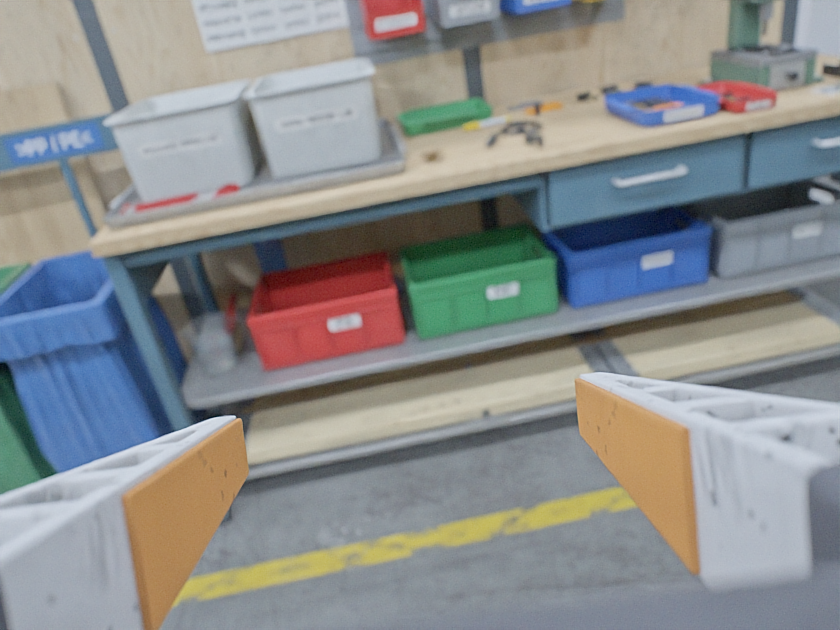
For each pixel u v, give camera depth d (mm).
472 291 1708
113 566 62
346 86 1473
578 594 1434
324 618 1484
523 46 1930
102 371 1578
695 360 1842
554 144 1466
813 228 1752
